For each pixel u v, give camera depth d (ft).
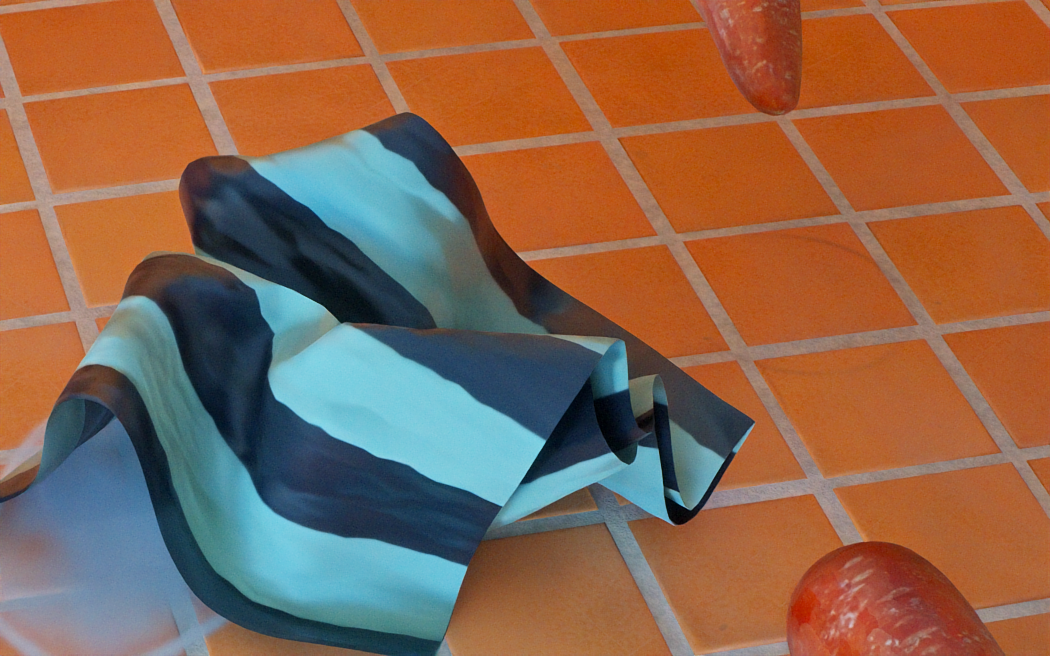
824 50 2.749
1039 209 2.554
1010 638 2.126
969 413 2.328
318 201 2.220
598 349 2.039
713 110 2.665
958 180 2.584
